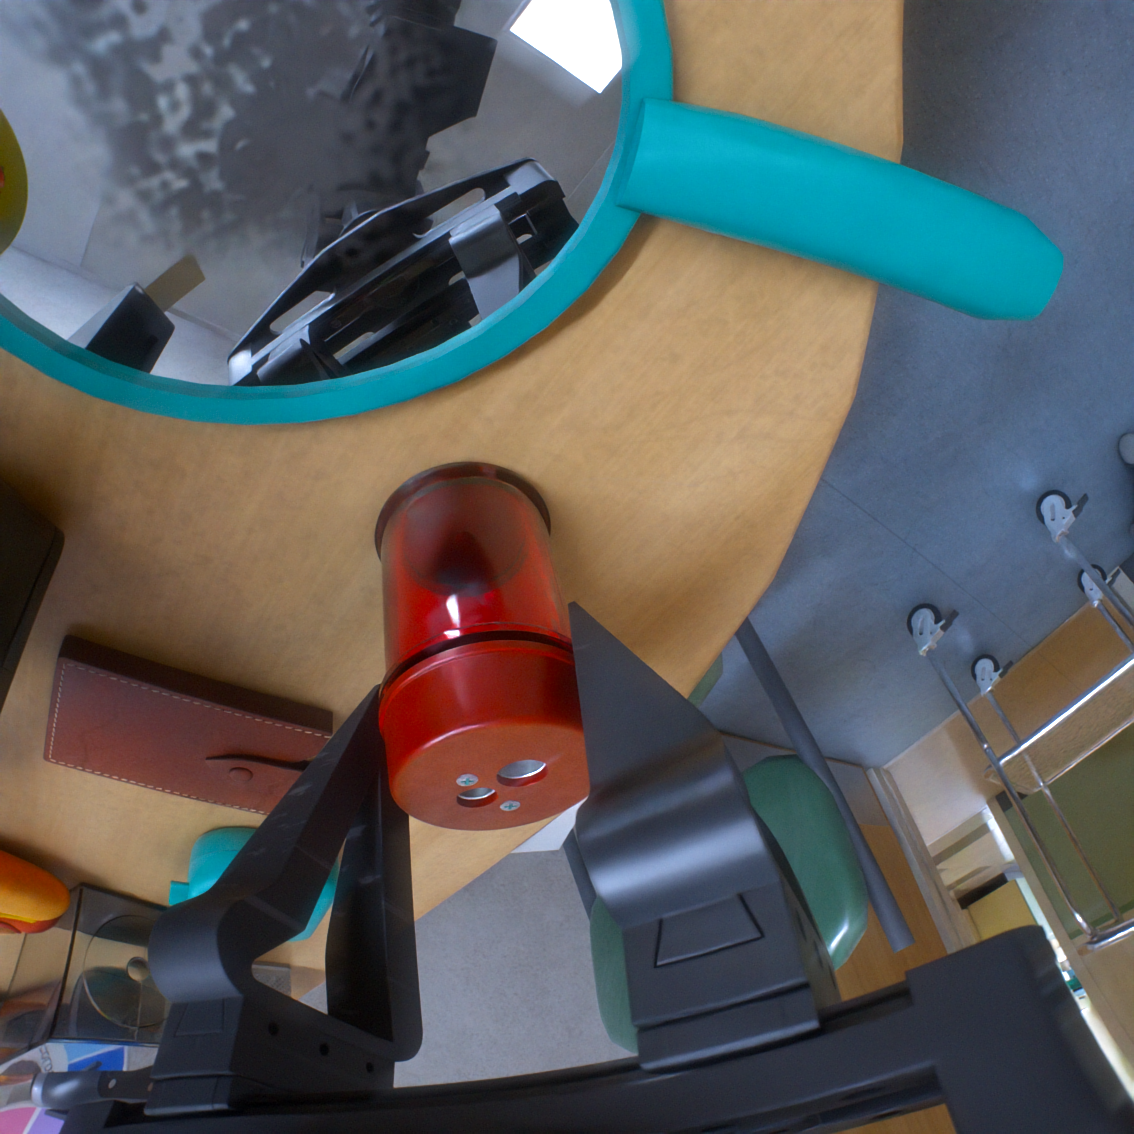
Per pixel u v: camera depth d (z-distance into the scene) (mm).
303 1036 94
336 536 175
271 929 99
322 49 91
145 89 88
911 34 707
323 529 173
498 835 316
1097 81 780
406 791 127
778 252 145
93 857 270
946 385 1152
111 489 148
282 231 112
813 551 1394
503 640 129
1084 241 971
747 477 191
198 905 98
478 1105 65
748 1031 60
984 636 1839
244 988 89
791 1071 55
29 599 123
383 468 164
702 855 71
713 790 73
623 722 101
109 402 133
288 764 228
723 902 71
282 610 189
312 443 155
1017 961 52
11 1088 550
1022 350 1125
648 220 135
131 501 152
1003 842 4024
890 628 1673
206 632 188
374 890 129
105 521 154
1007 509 1448
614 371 159
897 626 1675
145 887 299
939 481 1329
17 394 124
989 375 1154
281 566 178
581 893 877
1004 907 4896
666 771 80
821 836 585
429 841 307
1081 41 739
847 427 1178
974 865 4263
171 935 93
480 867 339
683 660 246
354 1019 117
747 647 732
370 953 122
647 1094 59
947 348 1093
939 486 1340
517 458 171
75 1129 83
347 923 128
